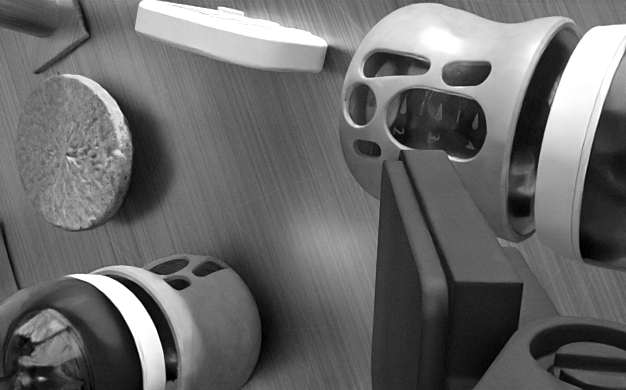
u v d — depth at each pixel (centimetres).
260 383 35.2
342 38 31.6
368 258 31.7
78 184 37.6
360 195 31.7
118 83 38.5
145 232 38.3
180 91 36.4
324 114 32.3
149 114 37.5
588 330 5.7
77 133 37.3
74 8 39.1
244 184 34.8
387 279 8.6
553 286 27.8
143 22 29.3
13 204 43.5
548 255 27.8
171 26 28.5
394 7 30.3
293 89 33.0
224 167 35.3
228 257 35.6
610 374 5.2
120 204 37.2
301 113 32.9
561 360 5.4
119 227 39.2
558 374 5.4
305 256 33.4
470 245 6.5
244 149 34.7
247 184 34.7
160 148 37.3
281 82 33.3
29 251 43.1
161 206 37.6
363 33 31.1
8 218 43.8
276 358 34.6
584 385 5.1
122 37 38.1
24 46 42.0
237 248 35.3
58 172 38.3
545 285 28.0
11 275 43.5
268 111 33.8
